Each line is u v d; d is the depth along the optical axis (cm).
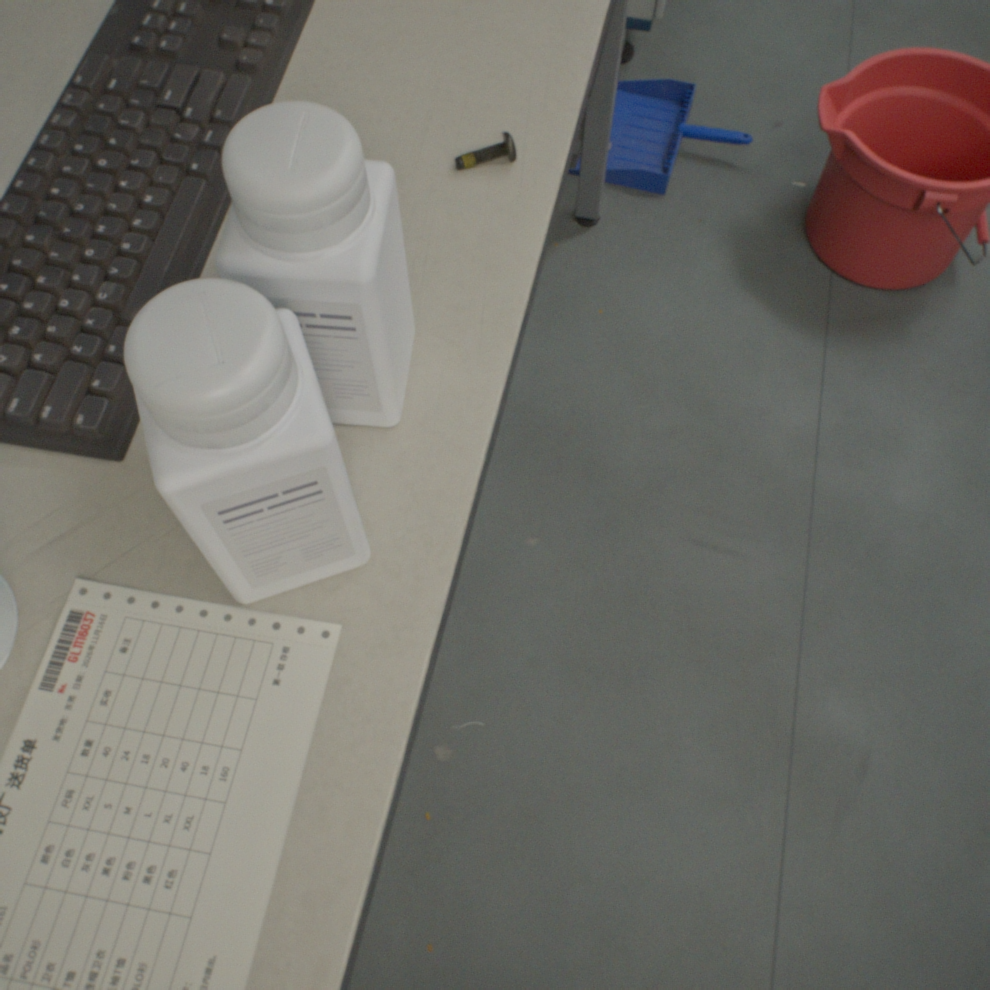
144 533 48.7
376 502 49.5
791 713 123.9
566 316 154.9
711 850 116.0
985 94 147.0
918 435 143.8
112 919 40.2
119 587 47.2
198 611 46.6
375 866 41.5
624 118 176.0
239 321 34.1
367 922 112.5
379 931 112.0
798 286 157.5
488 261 57.2
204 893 40.6
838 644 128.3
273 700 44.5
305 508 40.4
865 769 120.5
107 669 45.2
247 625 46.3
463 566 134.0
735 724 123.3
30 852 41.4
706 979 109.4
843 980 109.3
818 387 148.0
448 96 64.0
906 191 136.8
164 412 33.9
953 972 109.6
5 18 68.1
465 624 130.0
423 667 45.3
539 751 121.8
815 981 109.3
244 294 34.8
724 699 124.8
